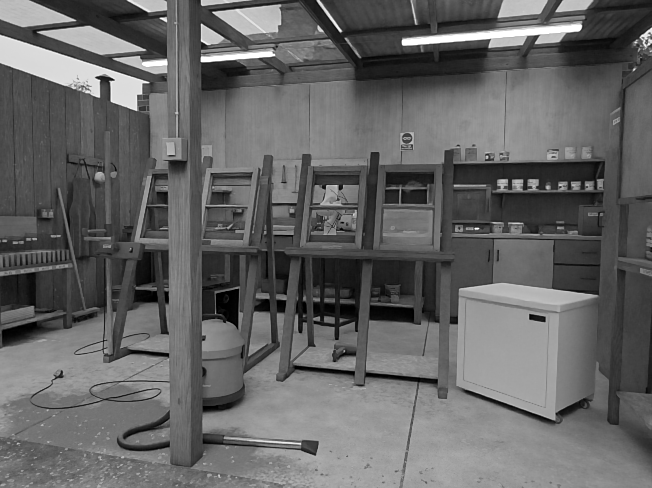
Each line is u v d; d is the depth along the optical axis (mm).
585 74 4648
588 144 4673
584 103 4664
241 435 2187
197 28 1862
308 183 3221
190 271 1857
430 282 5143
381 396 2686
